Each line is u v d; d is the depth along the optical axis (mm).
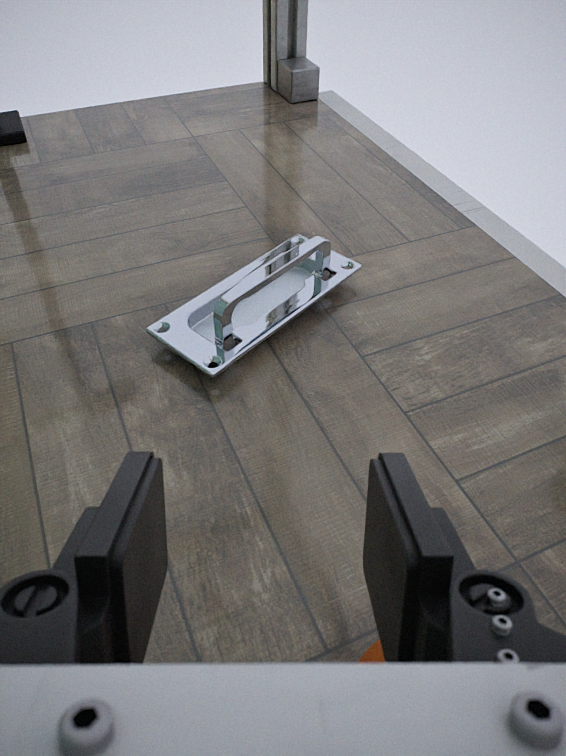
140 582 106
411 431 331
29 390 349
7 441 322
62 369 362
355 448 322
